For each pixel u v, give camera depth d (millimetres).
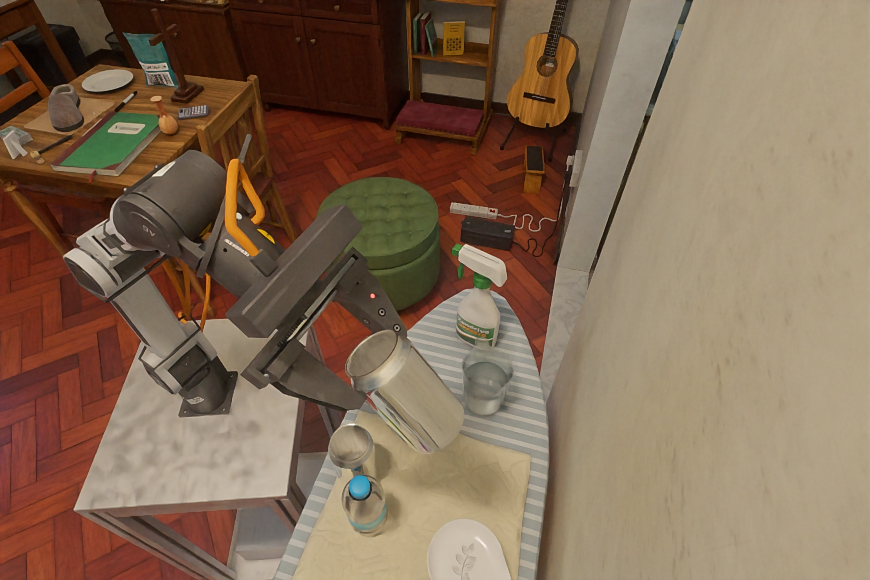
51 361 1956
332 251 377
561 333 2037
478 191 2679
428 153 2928
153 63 1869
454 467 779
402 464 783
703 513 288
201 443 842
